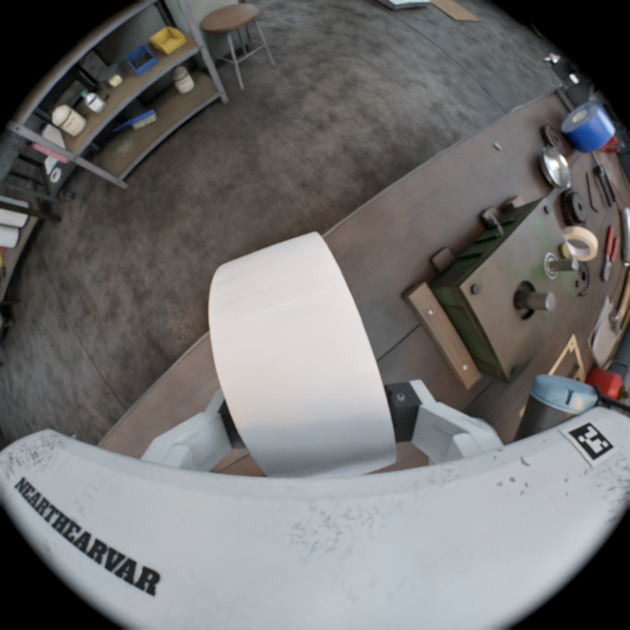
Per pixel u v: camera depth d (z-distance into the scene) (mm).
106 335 1143
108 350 1153
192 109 917
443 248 295
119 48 449
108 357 1157
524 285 236
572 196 268
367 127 1073
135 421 316
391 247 302
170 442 59
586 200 300
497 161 290
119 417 1200
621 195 299
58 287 1093
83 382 1168
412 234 301
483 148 288
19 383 1147
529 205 236
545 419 165
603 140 188
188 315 1151
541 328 232
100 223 1070
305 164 1090
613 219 306
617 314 298
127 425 317
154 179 1062
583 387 157
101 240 1082
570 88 225
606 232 309
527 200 299
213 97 929
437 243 303
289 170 1091
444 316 291
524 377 331
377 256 303
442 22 935
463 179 294
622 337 343
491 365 259
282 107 1044
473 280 222
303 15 930
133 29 401
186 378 311
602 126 170
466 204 298
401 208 297
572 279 227
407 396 79
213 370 311
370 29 963
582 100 220
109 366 1163
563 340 329
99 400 1184
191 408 316
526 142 286
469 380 303
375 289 307
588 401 132
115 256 1098
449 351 297
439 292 274
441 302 287
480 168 292
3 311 1072
